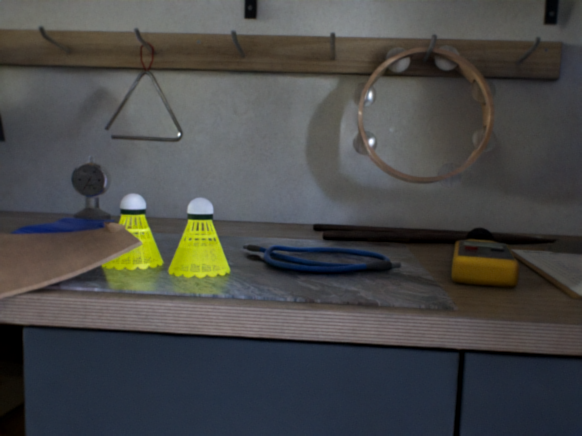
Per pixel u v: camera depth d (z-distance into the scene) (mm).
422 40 961
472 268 510
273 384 422
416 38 961
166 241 709
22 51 1009
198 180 1036
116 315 418
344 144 1011
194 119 1024
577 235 1001
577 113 978
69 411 435
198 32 1006
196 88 1017
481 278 508
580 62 968
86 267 451
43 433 438
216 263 546
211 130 1024
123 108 1030
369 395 417
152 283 460
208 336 425
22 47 1008
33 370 433
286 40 976
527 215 1003
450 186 929
